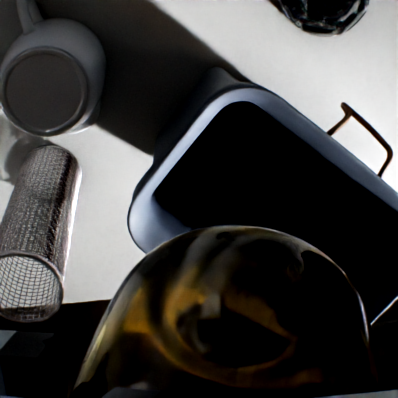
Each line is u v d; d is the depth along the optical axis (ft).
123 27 1.417
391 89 1.588
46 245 1.138
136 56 1.459
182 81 1.508
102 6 1.383
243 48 1.483
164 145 1.385
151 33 1.434
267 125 1.584
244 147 1.608
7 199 1.605
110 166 1.599
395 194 1.209
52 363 0.378
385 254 1.405
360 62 1.538
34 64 1.198
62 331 4.911
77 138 1.546
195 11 1.420
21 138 1.524
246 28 1.458
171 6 1.406
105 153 1.578
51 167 1.429
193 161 1.609
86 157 1.577
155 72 1.486
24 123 1.258
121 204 1.660
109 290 1.801
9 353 0.348
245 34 1.465
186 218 1.330
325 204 1.695
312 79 1.547
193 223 1.335
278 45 1.490
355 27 1.487
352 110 1.272
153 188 1.164
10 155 1.543
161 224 1.243
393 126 1.646
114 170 1.606
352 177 1.232
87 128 1.502
